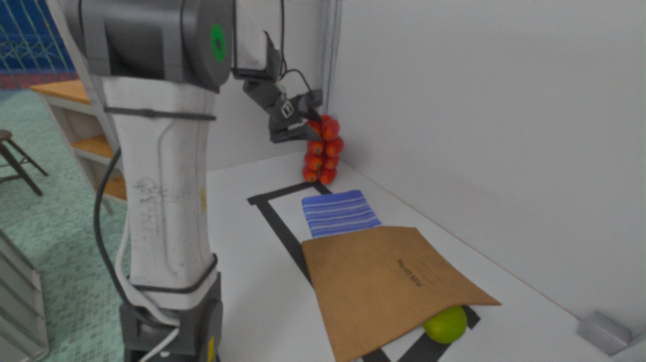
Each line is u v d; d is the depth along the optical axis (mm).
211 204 574
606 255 353
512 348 352
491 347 351
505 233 458
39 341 1001
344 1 635
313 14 652
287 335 343
